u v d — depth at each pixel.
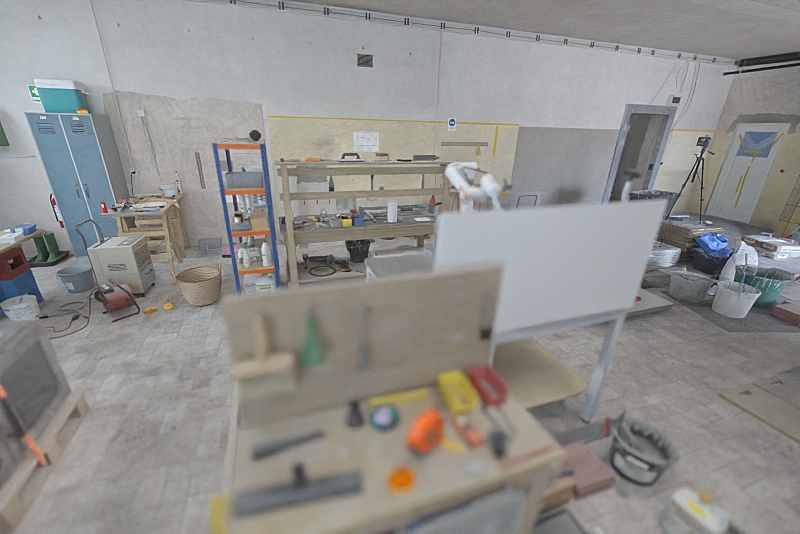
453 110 5.843
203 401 2.392
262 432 1.237
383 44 5.138
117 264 3.555
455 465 1.136
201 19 4.379
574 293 1.754
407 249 4.159
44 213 4.601
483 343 1.477
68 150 4.047
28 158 4.345
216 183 5.101
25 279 3.419
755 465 2.041
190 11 4.318
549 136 6.609
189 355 2.854
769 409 2.432
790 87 6.753
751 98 7.310
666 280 4.558
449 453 1.178
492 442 1.176
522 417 1.333
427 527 0.993
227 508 1.063
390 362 1.352
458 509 1.478
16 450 1.716
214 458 1.991
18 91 4.095
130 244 3.567
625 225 1.694
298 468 1.015
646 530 1.692
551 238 1.565
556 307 1.748
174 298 3.754
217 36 4.492
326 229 3.479
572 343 3.159
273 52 4.746
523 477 1.157
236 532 0.934
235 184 3.074
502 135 6.301
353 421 1.248
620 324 2.011
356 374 1.321
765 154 7.255
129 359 2.787
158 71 4.434
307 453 1.163
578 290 1.756
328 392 1.310
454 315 1.368
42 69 4.091
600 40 6.169
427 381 1.455
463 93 5.790
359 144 5.530
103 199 4.330
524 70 5.979
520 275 1.586
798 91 6.658
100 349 2.897
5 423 1.669
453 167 2.501
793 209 6.457
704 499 1.549
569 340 3.203
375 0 4.497
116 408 2.314
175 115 4.657
